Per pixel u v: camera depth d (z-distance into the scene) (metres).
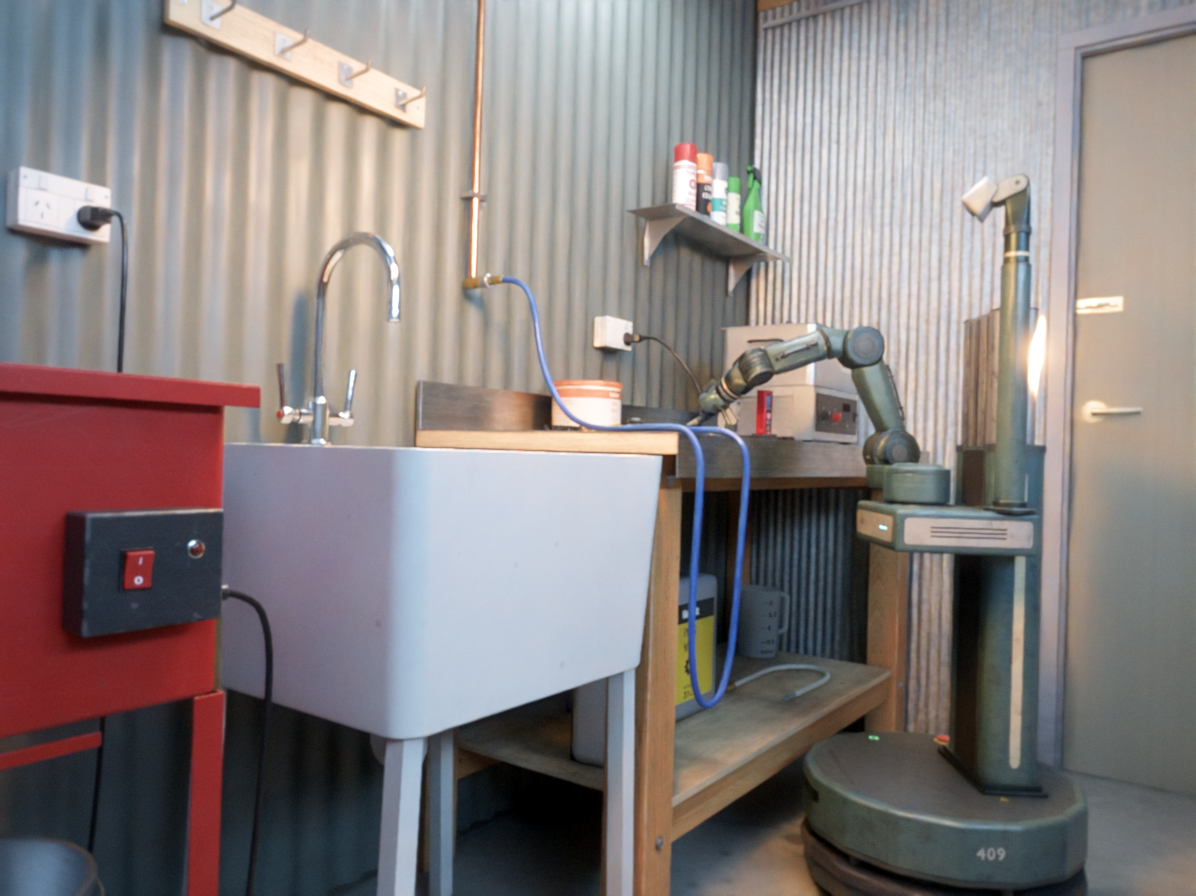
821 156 2.887
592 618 1.290
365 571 1.030
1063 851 1.541
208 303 1.441
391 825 1.028
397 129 1.755
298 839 1.607
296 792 1.592
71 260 1.263
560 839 1.957
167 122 1.380
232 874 1.500
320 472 1.072
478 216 1.888
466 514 1.057
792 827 2.058
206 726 0.831
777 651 2.798
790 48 2.958
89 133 1.274
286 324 1.563
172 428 0.798
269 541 1.139
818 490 2.874
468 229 1.932
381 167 1.717
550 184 2.138
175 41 1.384
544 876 1.784
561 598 1.225
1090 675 2.460
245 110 1.489
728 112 2.880
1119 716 2.418
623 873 1.411
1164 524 2.366
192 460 0.814
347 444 1.678
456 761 1.848
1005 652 1.656
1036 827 1.521
